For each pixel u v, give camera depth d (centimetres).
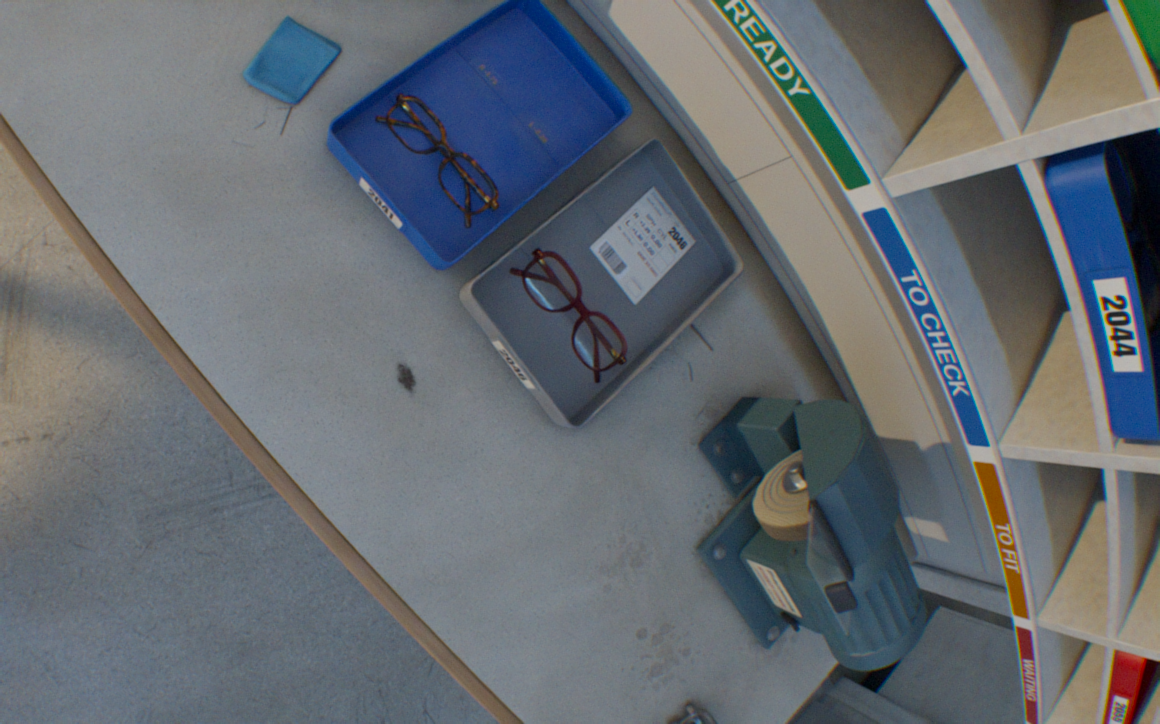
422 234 56.1
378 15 56.1
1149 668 20.6
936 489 57.1
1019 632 31.8
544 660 58.5
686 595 60.9
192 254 53.8
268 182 54.7
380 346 56.2
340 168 55.6
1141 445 16.8
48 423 135.6
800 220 53.6
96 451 137.3
